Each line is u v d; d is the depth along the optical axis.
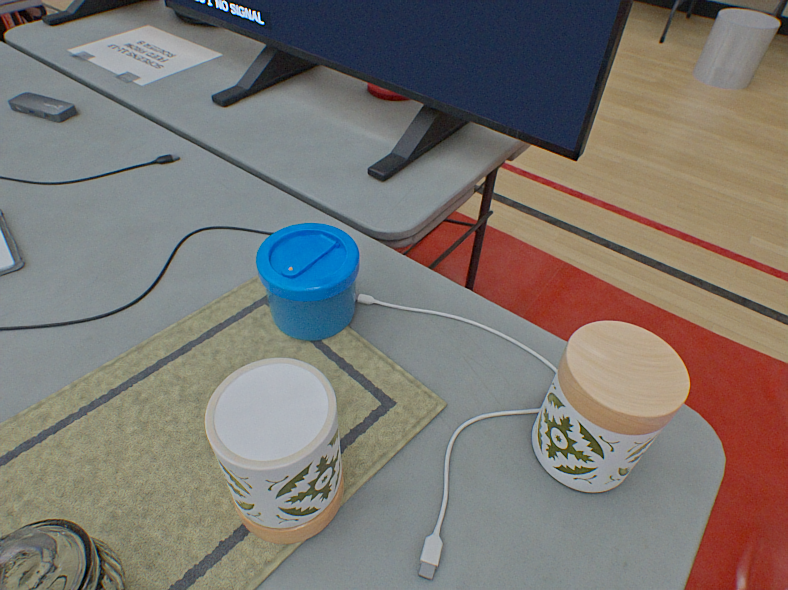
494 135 1.014
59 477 0.513
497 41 0.751
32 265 0.723
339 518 0.498
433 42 0.815
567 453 0.495
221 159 0.924
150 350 0.623
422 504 0.510
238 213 0.819
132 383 0.591
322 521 0.474
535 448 0.545
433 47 0.819
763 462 1.363
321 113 1.053
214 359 0.617
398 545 0.483
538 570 0.472
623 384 0.442
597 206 2.128
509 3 0.712
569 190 2.200
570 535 0.495
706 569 1.177
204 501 0.501
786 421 1.452
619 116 2.678
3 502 0.494
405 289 0.715
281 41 1.015
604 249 1.941
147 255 0.745
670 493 0.526
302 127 1.011
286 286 0.564
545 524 0.501
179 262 0.737
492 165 0.950
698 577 1.165
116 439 0.543
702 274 1.863
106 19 1.367
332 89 1.129
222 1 1.054
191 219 0.804
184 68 1.175
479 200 2.130
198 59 1.211
